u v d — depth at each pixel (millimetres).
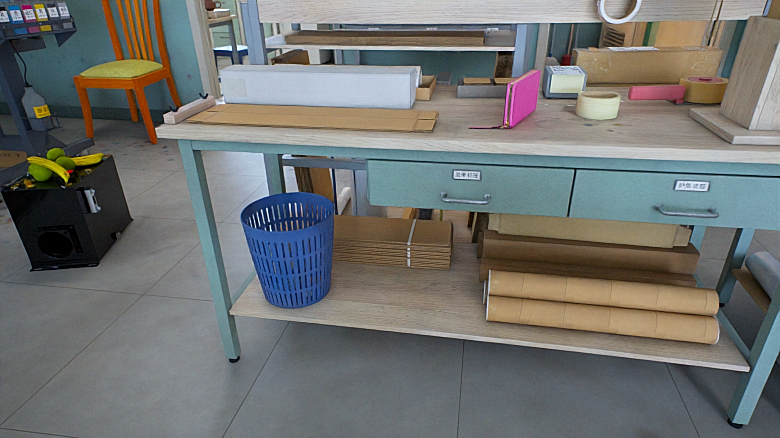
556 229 1492
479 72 3389
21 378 1495
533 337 1312
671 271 1452
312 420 1329
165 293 1866
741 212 1041
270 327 1676
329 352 1562
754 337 1606
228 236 2260
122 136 3660
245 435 1291
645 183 1047
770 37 966
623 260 1463
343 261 1659
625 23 4913
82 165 2099
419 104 1339
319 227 1336
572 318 1301
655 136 1050
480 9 1422
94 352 1586
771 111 994
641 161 1031
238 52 4412
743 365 1218
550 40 6045
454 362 1514
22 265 2065
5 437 1311
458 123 1168
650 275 1444
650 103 1297
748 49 1035
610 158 1039
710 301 1254
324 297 1485
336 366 1506
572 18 1392
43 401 1413
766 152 955
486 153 1081
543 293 1322
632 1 1334
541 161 1067
